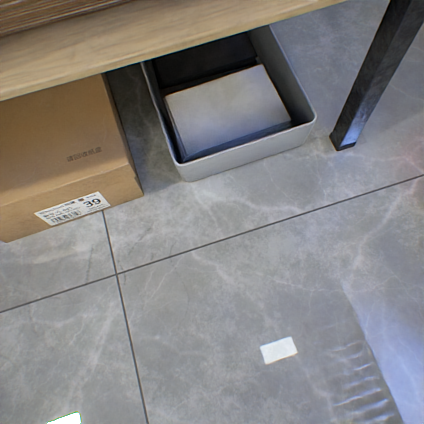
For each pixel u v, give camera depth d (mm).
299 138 476
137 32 274
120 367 416
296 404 393
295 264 447
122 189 455
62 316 441
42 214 443
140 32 273
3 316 445
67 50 271
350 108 429
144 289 446
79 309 442
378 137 503
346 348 410
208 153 497
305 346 413
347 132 457
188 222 474
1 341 434
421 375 397
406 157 490
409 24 312
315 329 419
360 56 553
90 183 410
